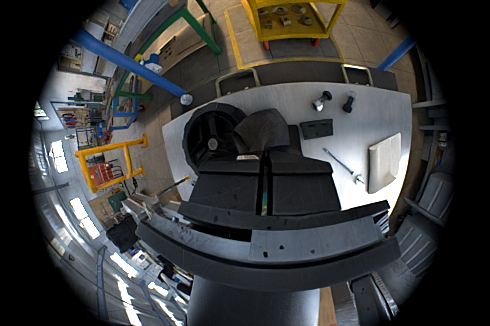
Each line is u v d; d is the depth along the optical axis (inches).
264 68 7.54
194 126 8.09
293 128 7.58
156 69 24.80
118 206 116.77
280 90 7.24
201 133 7.87
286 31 14.14
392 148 4.45
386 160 5.04
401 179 4.37
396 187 4.87
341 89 5.45
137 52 10.73
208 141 8.80
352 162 6.89
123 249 26.21
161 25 7.46
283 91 7.20
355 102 5.30
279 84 7.08
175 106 11.01
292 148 7.72
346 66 4.56
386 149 4.82
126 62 2.84
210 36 19.10
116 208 111.02
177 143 11.28
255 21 10.60
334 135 6.95
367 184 6.64
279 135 5.41
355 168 6.89
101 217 78.12
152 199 56.67
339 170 7.53
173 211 38.95
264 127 5.65
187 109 10.70
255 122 5.97
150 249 84.66
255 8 7.16
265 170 8.28
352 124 6.04
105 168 66.16
